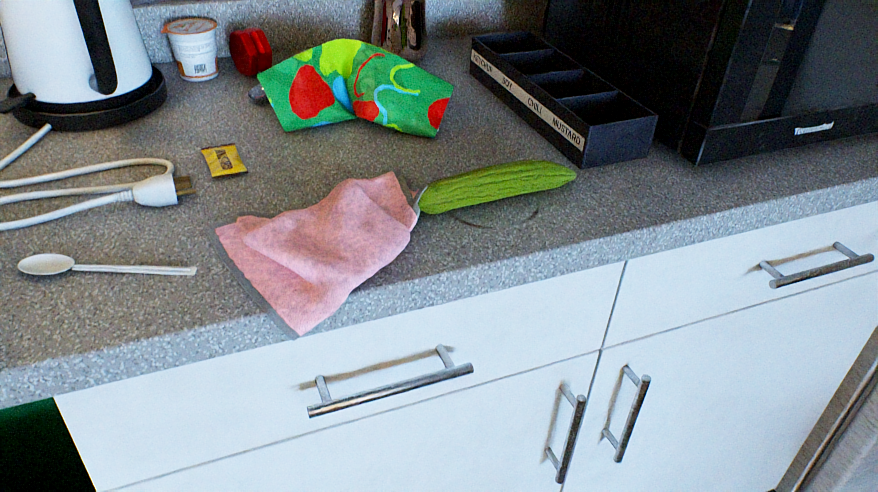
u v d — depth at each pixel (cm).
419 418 74.6
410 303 59.7
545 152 78.6
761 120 74.1
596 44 86.9
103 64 69.9
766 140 76.3
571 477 97.3
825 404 118.7
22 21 71.4
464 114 85.9
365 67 80.1
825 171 77.9
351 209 62.6
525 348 74.5
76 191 66.3
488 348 71.9
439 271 59.5
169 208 65.6
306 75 77.8
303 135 79.2
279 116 77.5
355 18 102.0
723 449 112.9
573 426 80.4
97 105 77.3
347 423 70.4
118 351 50.6
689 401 97.6
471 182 65.7
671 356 87.9
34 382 49.3
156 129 78.8
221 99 86.2
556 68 92.1
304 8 98.2
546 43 93.2
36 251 59.2
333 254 57.4
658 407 95.0
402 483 81.0
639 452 101.1
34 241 60.3
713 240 76.2
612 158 76.4
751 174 76.5
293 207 66.7
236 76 92.4
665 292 78.6
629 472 103.9
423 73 81.3
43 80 74.6
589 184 73.0
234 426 63.9
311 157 75.1
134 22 79.3
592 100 79.8
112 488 63.0
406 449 77.1
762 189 73.9
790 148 78.9
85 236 61.3
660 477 109.7
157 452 62.0
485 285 62.1
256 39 89.8
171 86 88.8
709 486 120.4
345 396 62.1
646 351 84.8
